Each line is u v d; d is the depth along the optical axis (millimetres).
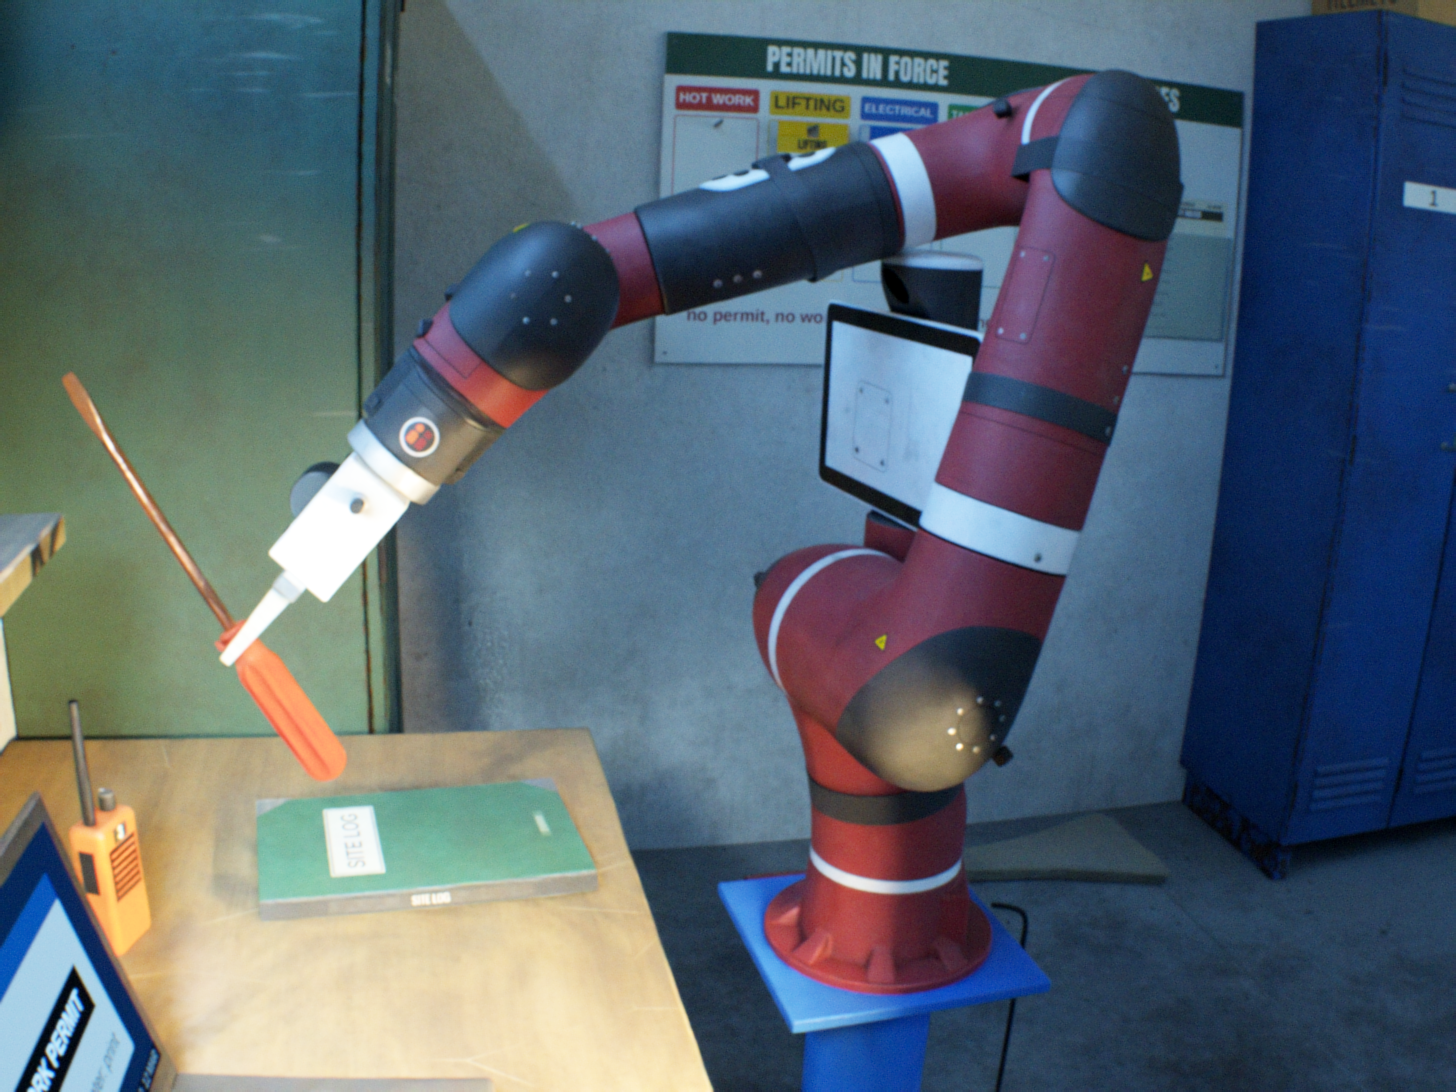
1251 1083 2004
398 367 830
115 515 1372
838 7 2402
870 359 1091
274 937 1055
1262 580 2699
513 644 2596
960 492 859
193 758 1376
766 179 967
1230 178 2656
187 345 1345
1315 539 2514
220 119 1290
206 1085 829
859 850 1113
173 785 1310
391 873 1138
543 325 812
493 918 1115
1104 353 836
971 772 901
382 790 1339
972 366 948
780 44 2383
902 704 874
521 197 2372
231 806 1277
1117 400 851
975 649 857
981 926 1194
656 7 2331
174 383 1352
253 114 1297
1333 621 2488
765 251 964
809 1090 1222
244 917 1080
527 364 818
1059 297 831
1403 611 2528
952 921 1137
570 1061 927
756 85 2395
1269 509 2669
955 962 1128
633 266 963
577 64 2329
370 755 1419
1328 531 2472
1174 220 852
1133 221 827
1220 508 2854
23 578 889
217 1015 939
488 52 2287
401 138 2294
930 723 869
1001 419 845
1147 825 2941
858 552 1017
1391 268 2311
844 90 2433
